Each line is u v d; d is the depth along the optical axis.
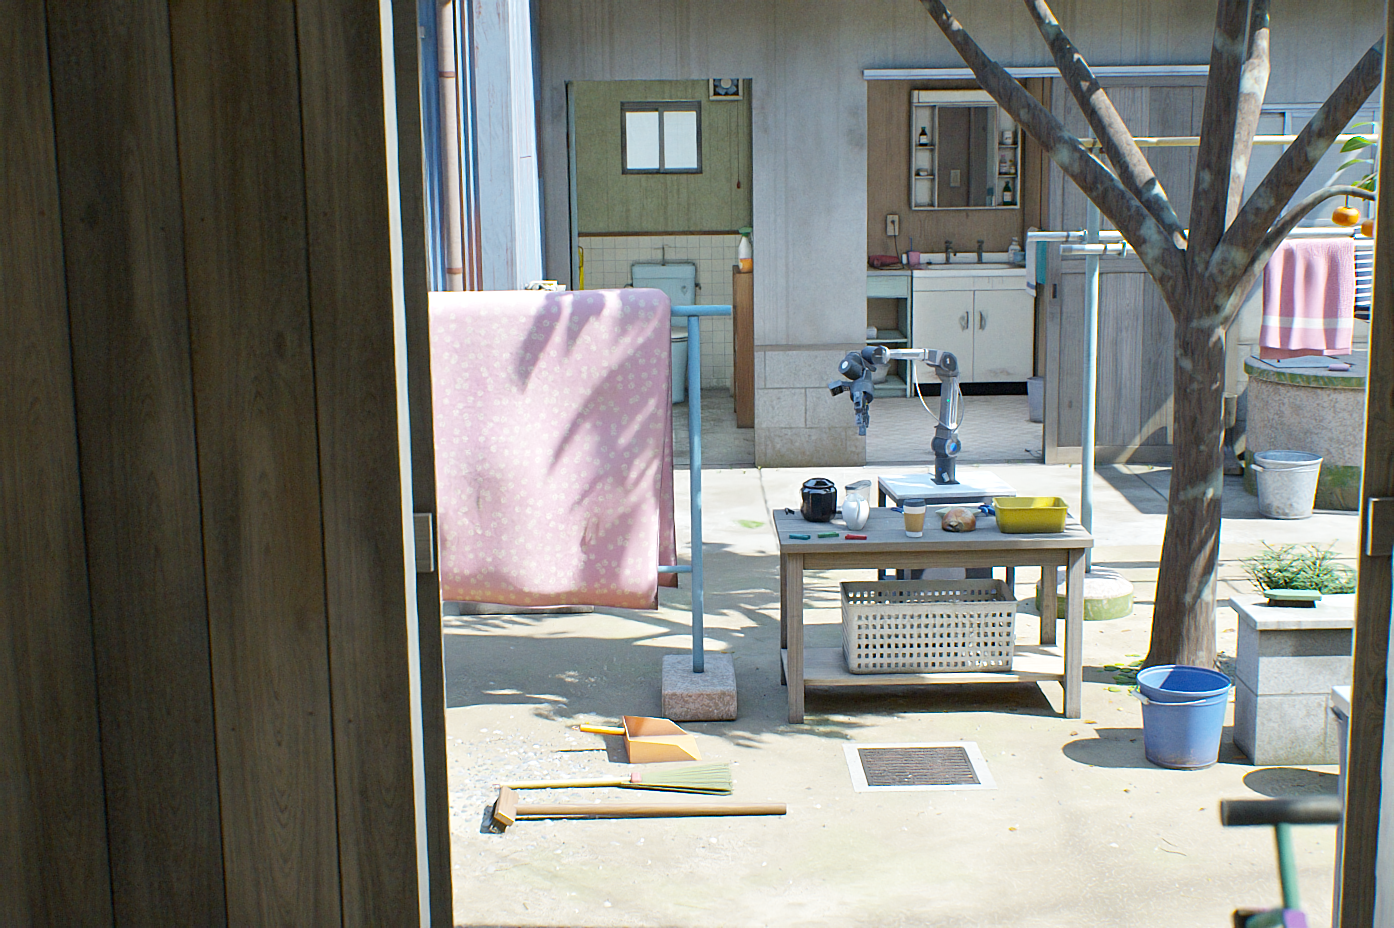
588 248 11.871
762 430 9.450
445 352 5.525
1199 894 4.373
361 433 2.765
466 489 5.561
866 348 6.014
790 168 9.214
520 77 7.879
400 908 2.901
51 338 2.732
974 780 5.110
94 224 2.703
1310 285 6.287
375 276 2.723
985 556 5.529
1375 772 3.068
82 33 2.654
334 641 2.821
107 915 2.896
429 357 2.918
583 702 5.830
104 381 2.744
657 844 4.710
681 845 4.702
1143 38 9.128
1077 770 5.186
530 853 4.666
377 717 2.845
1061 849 4.645
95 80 2.666
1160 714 5.158
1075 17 9.105
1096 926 4.213
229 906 2.895
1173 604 5.840
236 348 2.738
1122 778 5.120
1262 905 4.309
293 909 2.899
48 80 2.666
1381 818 3.003
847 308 9.345
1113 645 6.355
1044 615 5.943
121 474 2.770
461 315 5.510
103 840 2.874
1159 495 8.715
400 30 2.827
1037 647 5.924
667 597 7.046
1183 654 5.848
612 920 4.278
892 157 11.802
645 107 11.765
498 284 7.515
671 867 4.569
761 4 9.069
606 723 5.630
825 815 4.886
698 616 5.743
